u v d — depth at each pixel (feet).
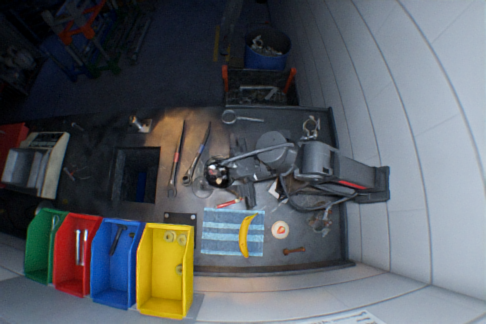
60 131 2.745
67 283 1.048
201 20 7.621
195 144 2.661
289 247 2.254
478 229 0.712
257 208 2.407
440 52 0.963
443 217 0.998
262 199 2.440
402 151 1.500
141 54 7.014
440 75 1.004
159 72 6.675
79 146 2.656
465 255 0.766
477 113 0.749
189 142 2.669
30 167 2.149
